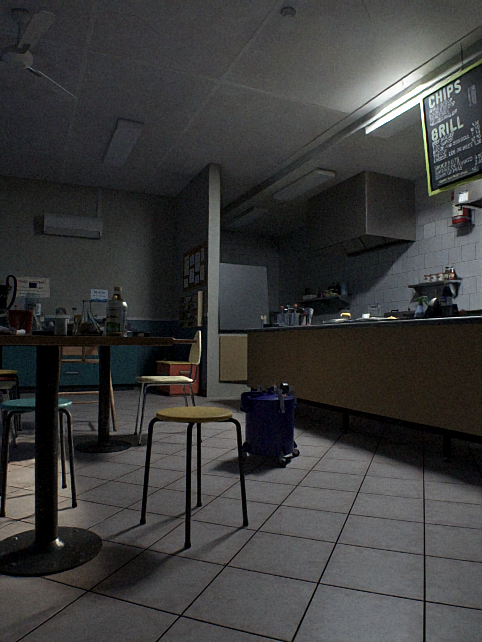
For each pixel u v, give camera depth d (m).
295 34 3.488
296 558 1.512
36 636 1.066
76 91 4.306
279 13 3.252
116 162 5.914
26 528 1.715
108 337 1.322
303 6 3.174
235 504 2.031
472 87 3.383
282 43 3.603
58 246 6.829
